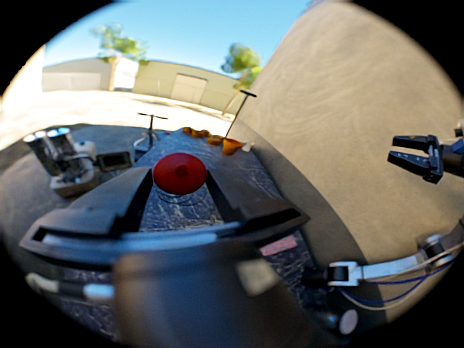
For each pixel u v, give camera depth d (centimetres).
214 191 9.5
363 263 16.7
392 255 10.7
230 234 5.7
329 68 39.3
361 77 24.0
